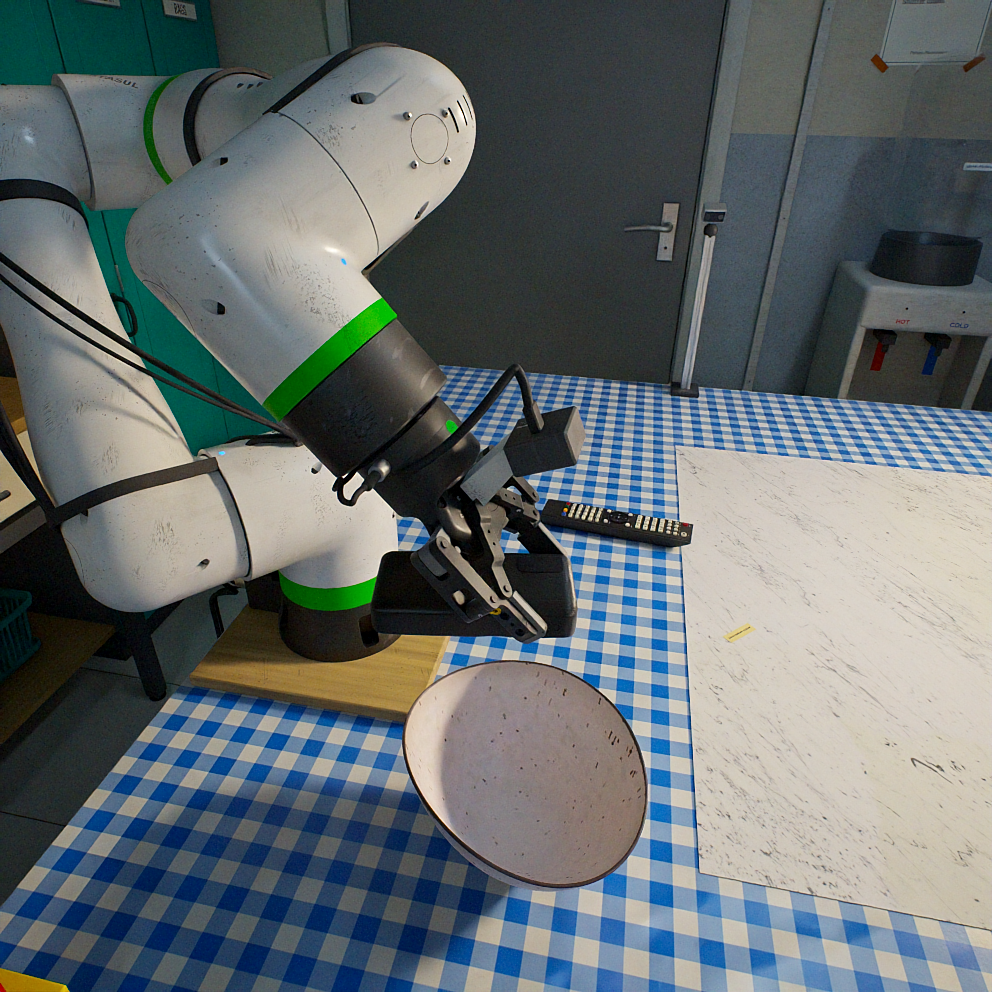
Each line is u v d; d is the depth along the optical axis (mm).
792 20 1606
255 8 1816
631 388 1532
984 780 658
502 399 1465
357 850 588
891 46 1592
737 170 1778
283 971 506
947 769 668
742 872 576
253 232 379
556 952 520
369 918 540
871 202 1754
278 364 395
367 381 404
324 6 1782
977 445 1305
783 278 1883
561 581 494
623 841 503
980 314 1549
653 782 651
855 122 1678
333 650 753
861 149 1702
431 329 2162
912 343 1728
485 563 449
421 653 774
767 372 2017
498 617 453
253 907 546
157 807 620
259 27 1837
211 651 771
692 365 1475
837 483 1164
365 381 404
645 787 513
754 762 671
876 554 983
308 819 612
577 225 1924
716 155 1759
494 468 441
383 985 499
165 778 646
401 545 986
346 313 399
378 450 434
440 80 417
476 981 502
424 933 531
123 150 672
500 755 630
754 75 1672
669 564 956
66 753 1578
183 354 1865
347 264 417
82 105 647
